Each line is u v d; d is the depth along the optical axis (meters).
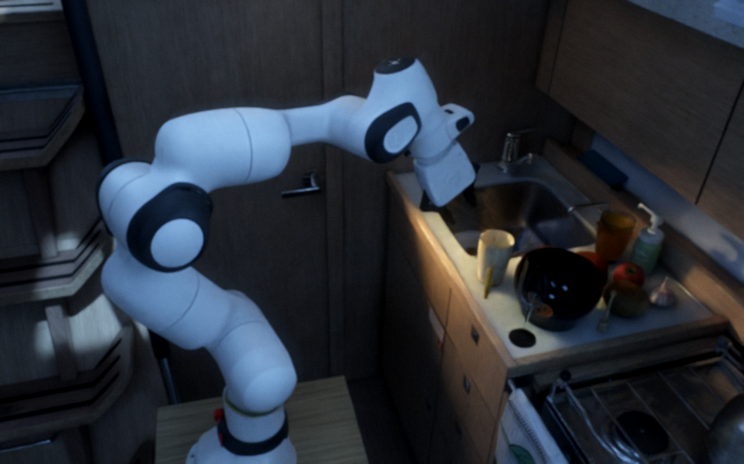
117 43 1.436
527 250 1.838
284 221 1.849
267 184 1.761
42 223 1.568
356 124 0.987
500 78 1.768
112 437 1.648
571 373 1.237
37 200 1.553
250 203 1.781
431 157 1.104
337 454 1.262
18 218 1.595
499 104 1.817
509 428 1.207
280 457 1.177
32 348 1.603
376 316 2.186
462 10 1.619
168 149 0.791
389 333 2.144
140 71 1.487
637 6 1.348
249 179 0.861
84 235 1.632
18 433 1.485
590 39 1.524
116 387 1.488
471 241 1.864
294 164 1.747
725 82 1.152
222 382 2.167
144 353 1.667
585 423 1.134
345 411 1.352
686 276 1.425
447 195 1.147
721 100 1.167
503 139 1.838
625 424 1.141
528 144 1.932
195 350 2.047
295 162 1.744
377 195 1.886
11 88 1.606
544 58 1.737
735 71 1.127
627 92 1.420
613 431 1.145
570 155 1.832
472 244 1.851
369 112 0.977
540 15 1.689
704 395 1.233
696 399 1.225
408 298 1.852
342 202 1.856
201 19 1.457
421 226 1.597
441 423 1.714
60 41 1.575
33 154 1.488
